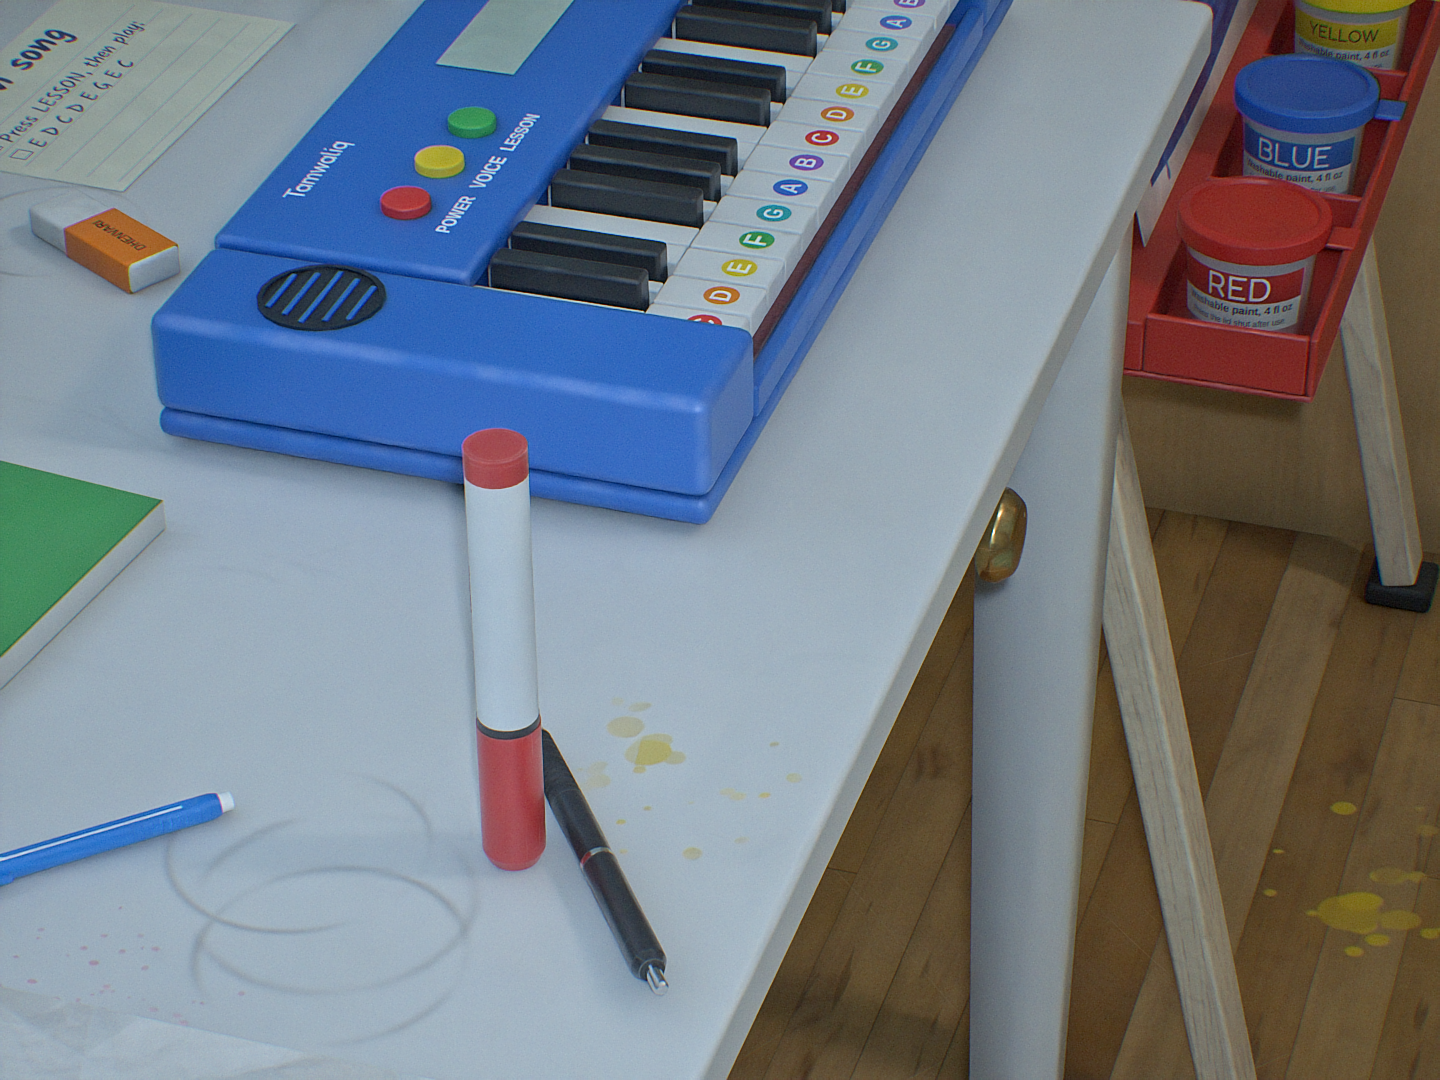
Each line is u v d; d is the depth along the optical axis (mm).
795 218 1269
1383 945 2095
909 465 1212
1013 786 1654
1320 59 1841
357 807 1062
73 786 1072
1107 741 2257
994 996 1725
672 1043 977
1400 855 2162
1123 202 1367
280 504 1196
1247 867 2154
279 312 1198
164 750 1086
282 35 1481
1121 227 1371
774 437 1227
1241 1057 1915
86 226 1326
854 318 1292
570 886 1032
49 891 1032
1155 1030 2036
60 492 1182
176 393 1210
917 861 2161
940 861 2161
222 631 1136
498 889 1031
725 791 1067
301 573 1162
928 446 1222
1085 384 1527
